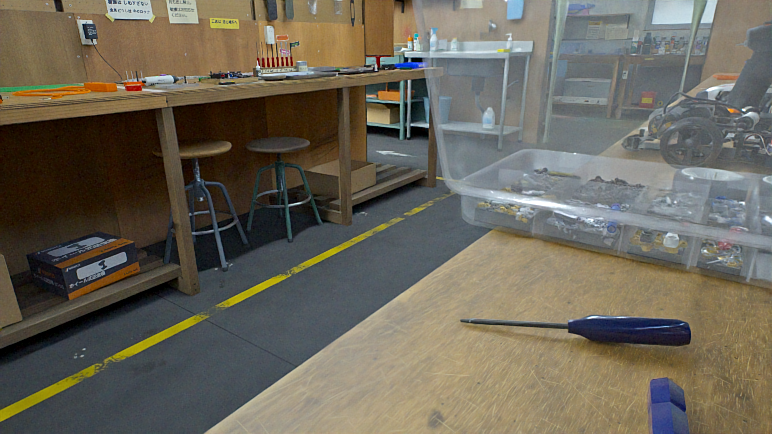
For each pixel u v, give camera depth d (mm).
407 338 267
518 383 232
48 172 1939
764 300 305
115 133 2114
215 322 1694
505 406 218
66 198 2011
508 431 204
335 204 2606
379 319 286
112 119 2092
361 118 3449
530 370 241
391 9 3129
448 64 4359
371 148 4439
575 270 345
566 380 234
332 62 3100
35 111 1334
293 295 1869
